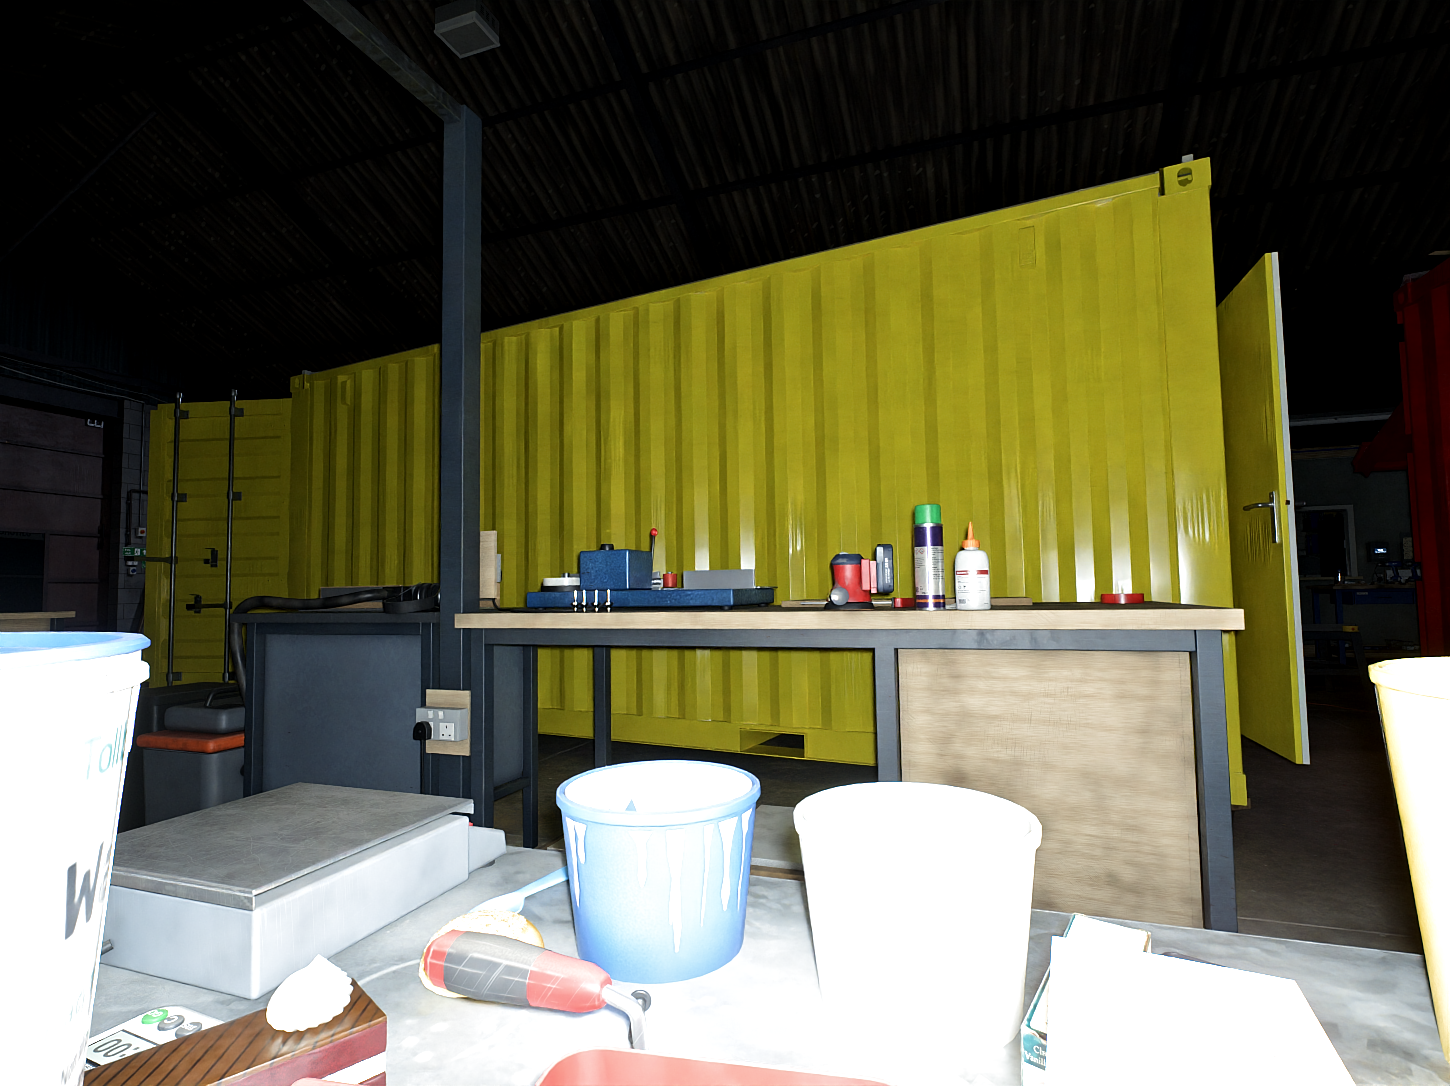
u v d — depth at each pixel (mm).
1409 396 4272
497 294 9792
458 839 614
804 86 6839
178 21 6812
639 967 463
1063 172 7283
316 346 11227
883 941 389
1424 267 7479
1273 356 2798
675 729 4043
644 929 461
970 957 382
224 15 6750
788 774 3762
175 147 8319
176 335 11480
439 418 4951
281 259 9697
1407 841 387
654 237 8634
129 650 241
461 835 617
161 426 5850
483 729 1989
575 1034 411
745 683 3823
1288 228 7497
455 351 2147
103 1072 319
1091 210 3187
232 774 2555
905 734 1663
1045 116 6760
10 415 9858
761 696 3810
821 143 7305
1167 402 3007
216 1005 446
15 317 9892
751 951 503
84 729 222
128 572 10842
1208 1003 195
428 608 2252
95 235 9714
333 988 356
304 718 2418
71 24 6511
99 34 6824
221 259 9833
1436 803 355
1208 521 2912
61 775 212
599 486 4320
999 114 6862
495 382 4732
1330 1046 176
